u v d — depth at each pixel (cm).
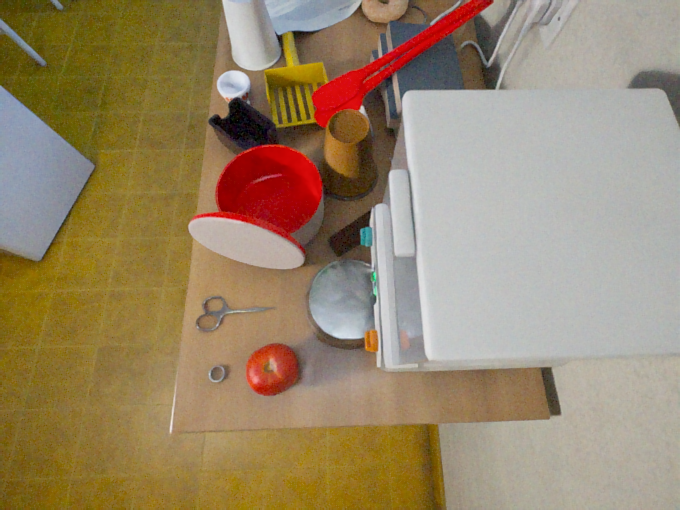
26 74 162.6
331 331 48.9
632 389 35.7
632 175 23.1
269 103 57.2
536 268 20.9
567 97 25.1
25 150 117.8
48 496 109.8
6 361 122.3
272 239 41.0
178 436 115.9
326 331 46.0
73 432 115.7
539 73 50.9
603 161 23.4
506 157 23.3
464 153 23.4
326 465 114.1
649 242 21.6
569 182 22.8
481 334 19.6
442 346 19.3
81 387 120.1
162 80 163.1
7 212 117.1
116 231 138.6
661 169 23.3
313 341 48.9
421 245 21.4
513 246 21.3
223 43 66.1
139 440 115.3
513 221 21.8
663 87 31.6
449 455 98.7
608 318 20.0
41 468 112.2
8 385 119.8
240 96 56.7
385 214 41.1
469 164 23.1
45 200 129.0
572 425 45.2
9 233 119.4
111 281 132.2
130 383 120.9
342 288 50.9
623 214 22.1
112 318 127.8
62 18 174.2
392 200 22.8
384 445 116.4
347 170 50.1
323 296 50.5
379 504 111.0
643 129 24.3
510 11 59.0
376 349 38.6
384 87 58.7
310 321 48.0
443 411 46.4
